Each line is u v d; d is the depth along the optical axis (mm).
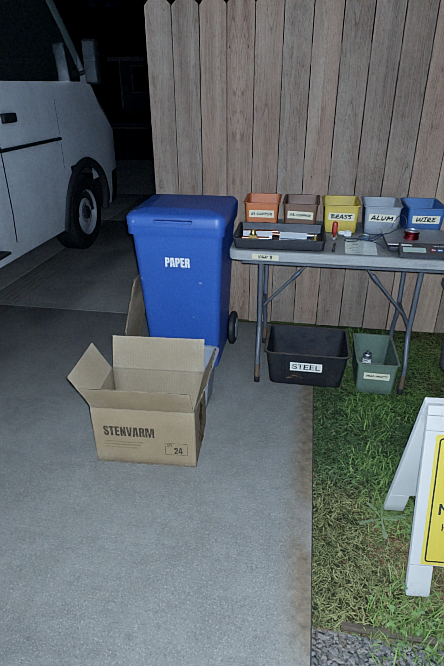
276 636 1376
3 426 2235
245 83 2526
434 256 2021
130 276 3981
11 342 2968
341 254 2111
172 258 2341
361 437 2157
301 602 1466
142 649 1346
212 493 1861
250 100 2558
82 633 1386
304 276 2948
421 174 2577
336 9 2312
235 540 1668
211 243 2266
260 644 1356
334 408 2351
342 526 1723
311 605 1462
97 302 3508
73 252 4564
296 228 2393
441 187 2588
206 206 2304
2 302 3518
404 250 2053
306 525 1723
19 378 2601
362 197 2502
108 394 1793
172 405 1819
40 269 4146
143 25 32207
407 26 2294
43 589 1509
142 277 2427
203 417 2139
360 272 2876
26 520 1750
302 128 2575
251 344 2927
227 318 2813
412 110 2448
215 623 1410
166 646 1353
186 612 1441
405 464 1578
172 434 1916
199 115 2635
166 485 1900
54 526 1725
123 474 1955
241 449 2085
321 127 2557
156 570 1566
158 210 2264
